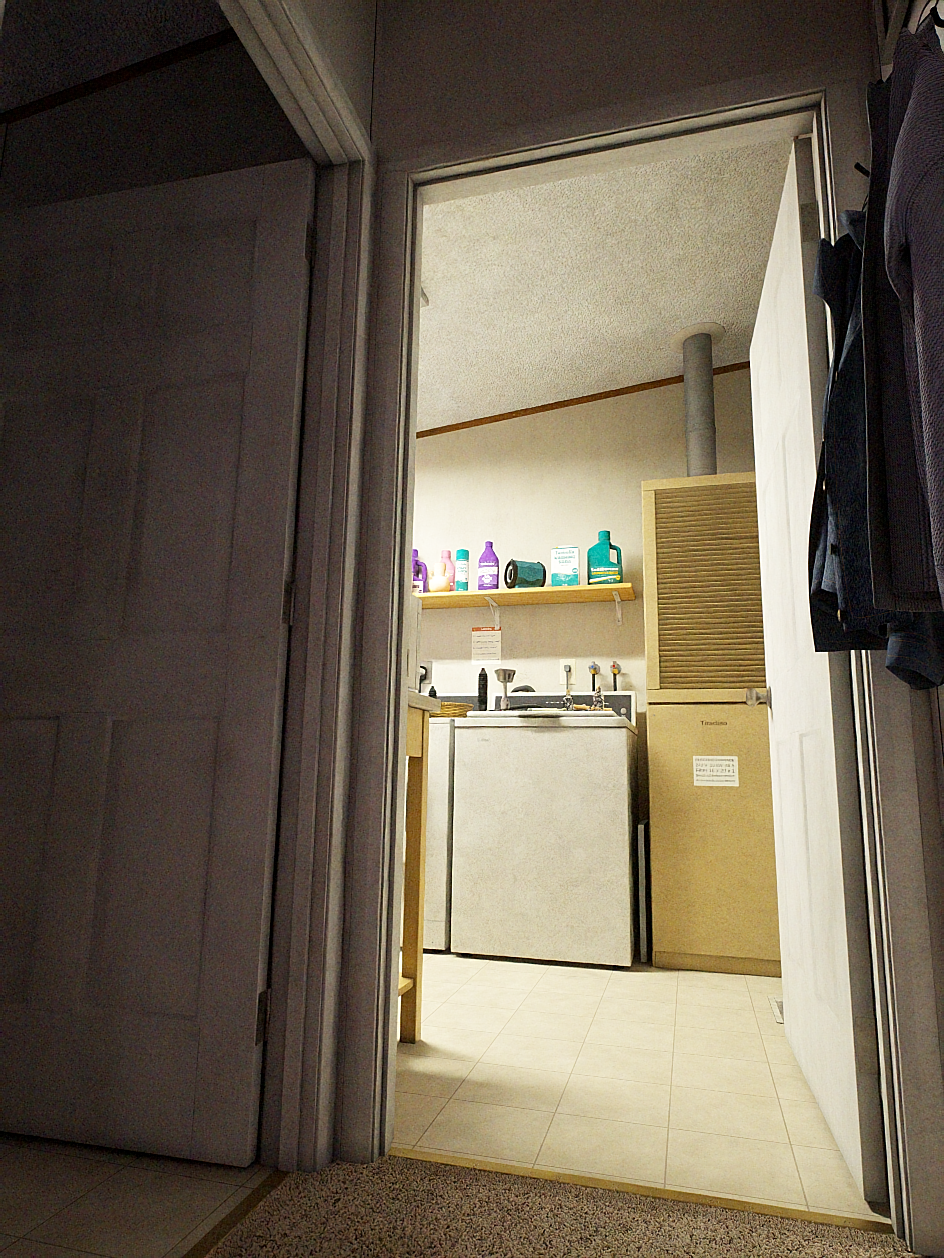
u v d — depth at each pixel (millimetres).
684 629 3074
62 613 1657
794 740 1832
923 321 837
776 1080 1822
